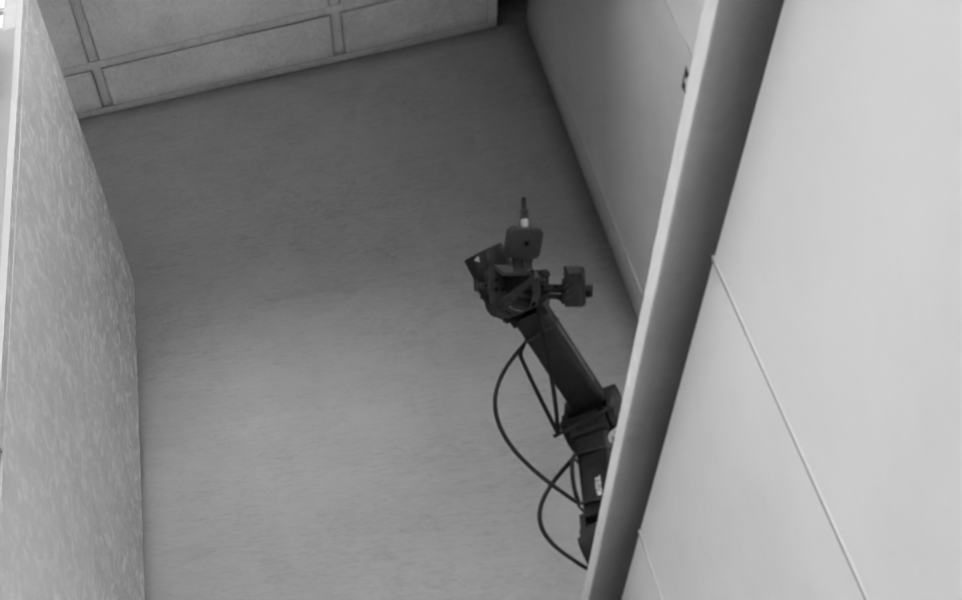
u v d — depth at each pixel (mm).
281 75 2830
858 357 658
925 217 564
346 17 2688
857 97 612
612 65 2000
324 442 2180
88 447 1747
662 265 934
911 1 546
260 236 2539
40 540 1396
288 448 2197
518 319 1806
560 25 2315
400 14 2675
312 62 2796
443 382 2175
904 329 601
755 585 889
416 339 2251
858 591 707
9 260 1458
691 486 1013
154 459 2279
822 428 722
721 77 777
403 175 2512
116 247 2297
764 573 865
